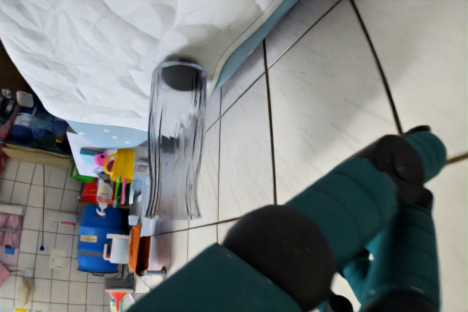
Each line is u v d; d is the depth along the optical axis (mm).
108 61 301
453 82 126
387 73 173
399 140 52
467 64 118
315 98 246
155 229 860
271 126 312
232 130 412
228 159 406
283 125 288
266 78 342
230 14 243
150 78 343
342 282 178
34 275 1599
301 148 254
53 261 1720
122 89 364
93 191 1480
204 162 505
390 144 50
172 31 263
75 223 1922
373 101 182
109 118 444
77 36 252
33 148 1631
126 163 699
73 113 409
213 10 238
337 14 230
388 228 58
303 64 271
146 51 291
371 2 191
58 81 324
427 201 61
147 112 433
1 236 1512
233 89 439
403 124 157
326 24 244
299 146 257
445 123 130
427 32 143
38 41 243
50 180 1905
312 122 245
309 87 256
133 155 732
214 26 259
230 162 397
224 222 382
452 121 126
